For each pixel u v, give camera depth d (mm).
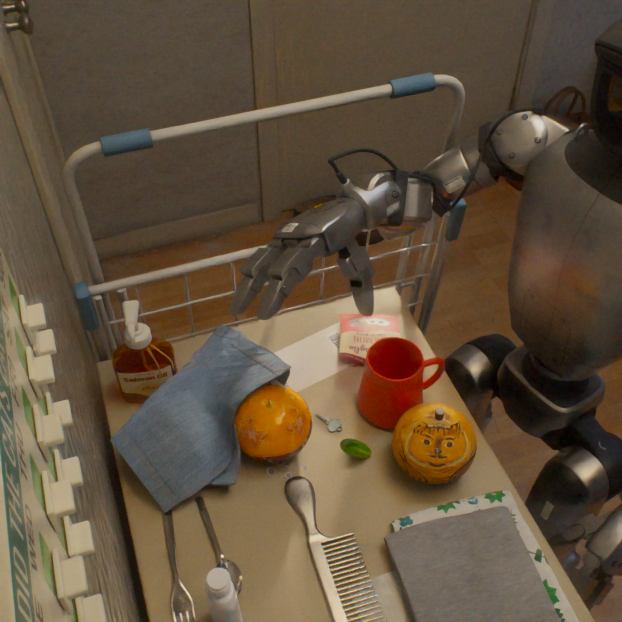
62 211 1576
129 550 997
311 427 977
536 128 925
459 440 912
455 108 983
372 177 845
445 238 1171
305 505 939
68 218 1818
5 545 304
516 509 926
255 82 2148
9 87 925
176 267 1026
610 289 868
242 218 2481
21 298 506
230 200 2429
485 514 908
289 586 879
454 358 1234
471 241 2452
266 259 812
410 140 2514
